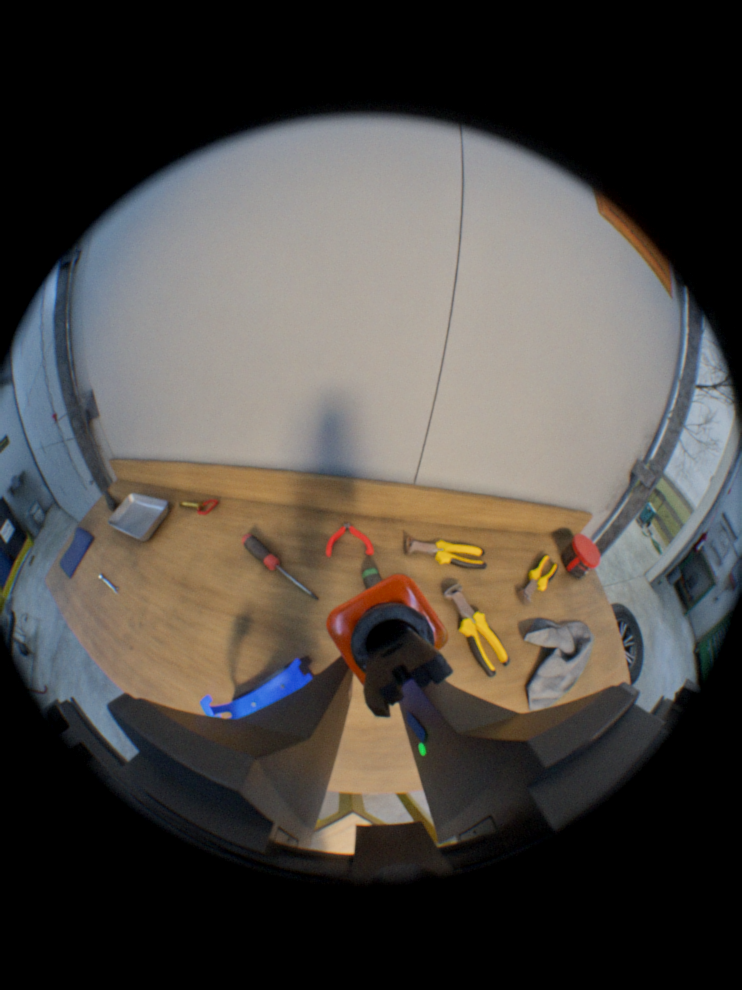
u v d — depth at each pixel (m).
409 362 0.347
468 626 0.338
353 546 0.486
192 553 0.413
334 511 0.560
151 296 0.201
